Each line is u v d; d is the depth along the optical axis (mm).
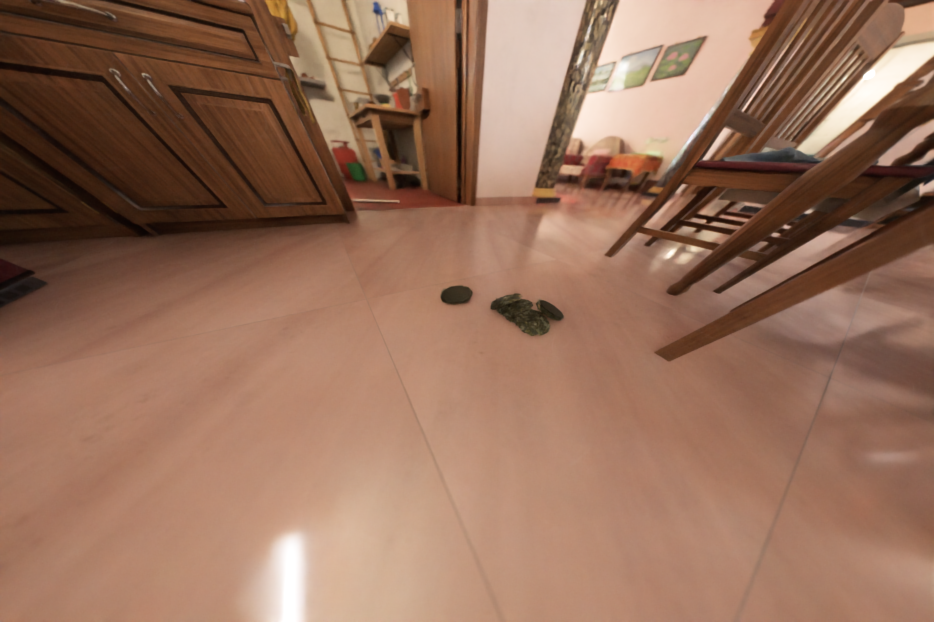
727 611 194
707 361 453
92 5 519
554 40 1267
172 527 219
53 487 239
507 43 1159
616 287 715
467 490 256
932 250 1376
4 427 285
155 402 323
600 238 1202
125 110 640
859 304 705
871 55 793
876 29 705
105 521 220
